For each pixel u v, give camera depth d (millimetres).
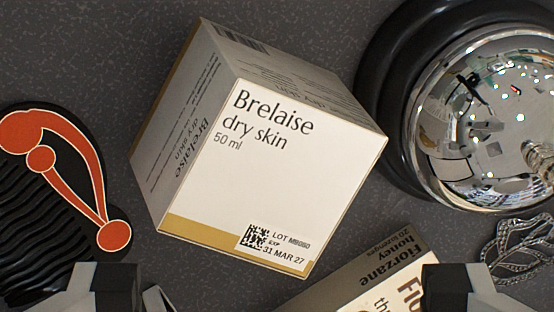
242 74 412
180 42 460
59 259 479
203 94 427
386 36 472
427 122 453
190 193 422
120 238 482
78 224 474
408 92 465
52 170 461
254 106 413
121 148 473
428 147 456
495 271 554
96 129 467
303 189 434
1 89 449
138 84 463
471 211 472
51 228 471
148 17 451
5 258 474
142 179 452
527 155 445
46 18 441
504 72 442
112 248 483
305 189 434
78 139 462
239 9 460
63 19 443
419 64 461
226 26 462
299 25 470
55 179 463
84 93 458
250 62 432
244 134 417
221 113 411
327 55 479
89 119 464
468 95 443
